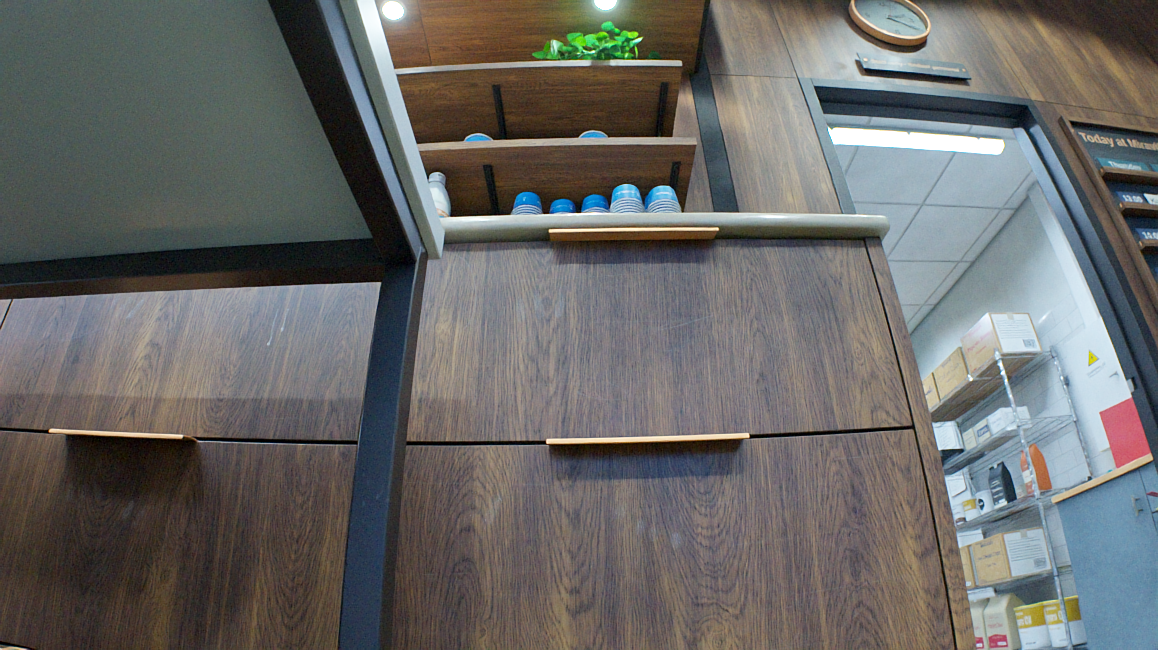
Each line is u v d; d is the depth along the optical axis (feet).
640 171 5.036
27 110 1.242
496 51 6.265
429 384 2.163
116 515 1.890
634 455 2.046
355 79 1.237
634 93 5.528
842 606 1.798
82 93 1.229
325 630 1.751
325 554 1.867
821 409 2.123
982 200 11.189
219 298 2.332
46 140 1.340
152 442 2.029
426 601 1.808
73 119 1.295
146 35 1.124
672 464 2.031
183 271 1.771
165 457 2.004
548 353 2.225
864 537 1.903
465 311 2.306
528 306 2.317
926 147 9.692
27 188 1.489
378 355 1.634
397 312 1.698
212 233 1.759
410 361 1.686
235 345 2.229
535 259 2.419
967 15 7.516
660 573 1.860
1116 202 5.828
